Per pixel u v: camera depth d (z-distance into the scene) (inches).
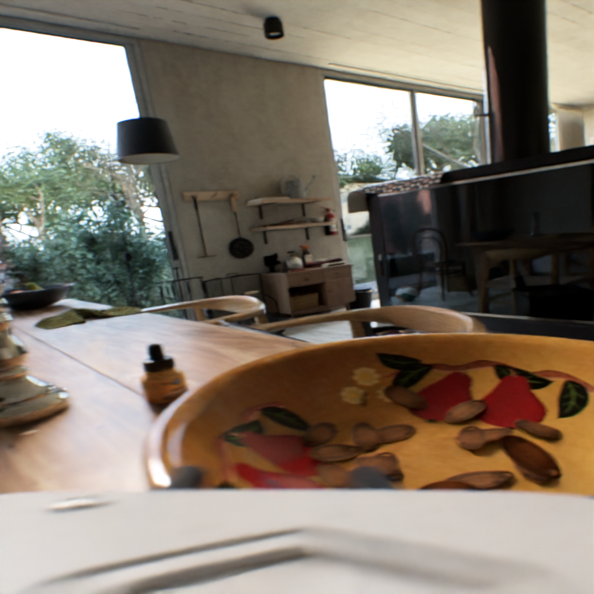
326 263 174.73
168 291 138.84
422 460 12.24
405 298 95.57
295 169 173.32
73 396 24.41
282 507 2.24
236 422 12.58
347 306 176.94
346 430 13.91
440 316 45.31
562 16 149.72
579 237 68.23
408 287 94.24
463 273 84.05
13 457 17.51
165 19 127.07
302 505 2.28
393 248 94.47
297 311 160.47
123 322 47.95
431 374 15.90
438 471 11.63
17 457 17.48
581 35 167.89
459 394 15.08
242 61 156.55
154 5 119.11
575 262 69.54
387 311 50.72
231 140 156.79
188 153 148.31
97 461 16.53
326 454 12.48
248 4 123.18
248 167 161.55
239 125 158.05
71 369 30.24
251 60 158.50
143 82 138.51
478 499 2.48
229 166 157.23
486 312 82.68
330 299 168.65
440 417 14.37
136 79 138.05
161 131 121.79
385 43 158.18
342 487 10.93
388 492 2.59
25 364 32.91
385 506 2.29
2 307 21.40
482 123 244.59
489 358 15.61
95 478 15.29
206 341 34.95
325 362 16.03
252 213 164.15
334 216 182.13
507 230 75.95
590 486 10.19
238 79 156.28
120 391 24.52
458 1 132.66
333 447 12.85
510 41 75.82
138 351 33.68
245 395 13.72
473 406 14.40
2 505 2.26
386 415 14.66
